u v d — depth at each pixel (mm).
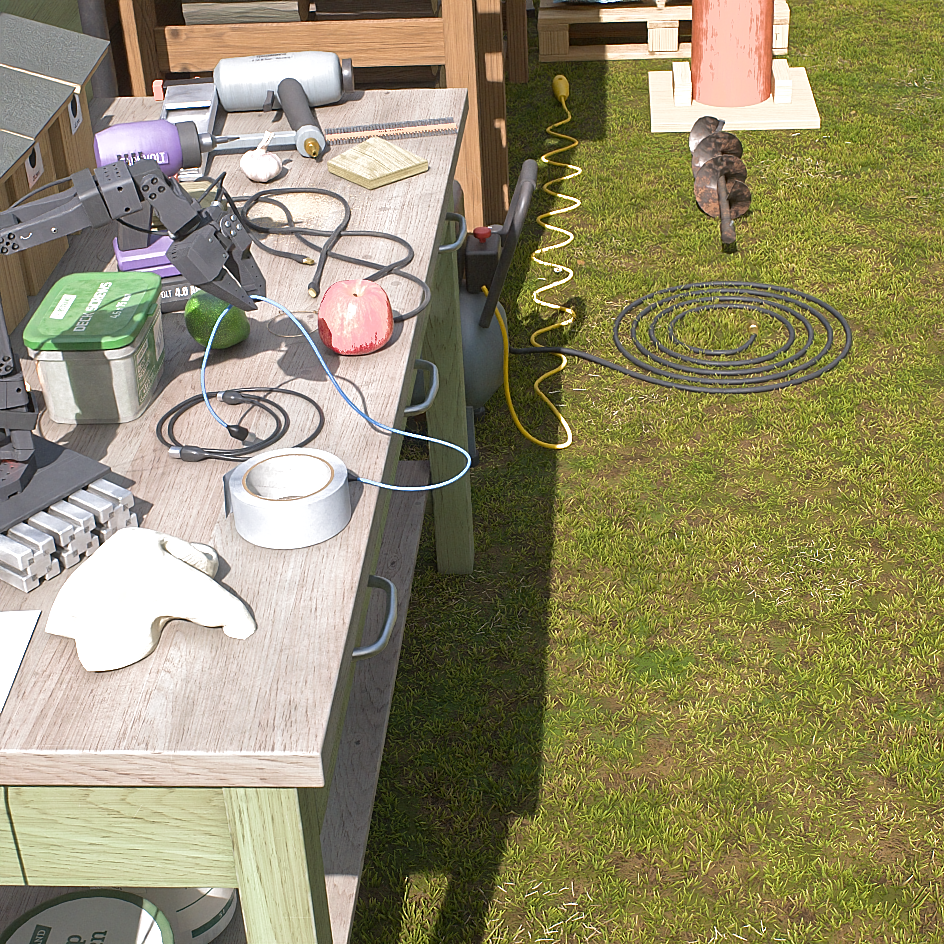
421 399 3312
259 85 2607
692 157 4541
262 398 1833
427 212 2268
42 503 1587
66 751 1353
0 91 2061
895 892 2351
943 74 5243
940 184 4492
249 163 2367
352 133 2533
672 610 2941
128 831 1447
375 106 2646
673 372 3688
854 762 2584
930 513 3148
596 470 3354
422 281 2064
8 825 1454
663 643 2858
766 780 2554
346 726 2390
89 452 1761
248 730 1362
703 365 3703
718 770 2584
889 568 3016
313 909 1466
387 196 2324
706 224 4363
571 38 5786
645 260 4191
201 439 1772
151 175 1519
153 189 1521
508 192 4401
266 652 1450
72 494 1610
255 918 1473
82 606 1466
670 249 4236
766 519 3166
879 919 2306
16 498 1597
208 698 1400
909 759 2583
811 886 2369
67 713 1393
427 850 2468
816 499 3222
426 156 2448
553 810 2513
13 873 1482
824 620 2894
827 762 2587
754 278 4076
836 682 2750
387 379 1866
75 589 1469
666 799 2535
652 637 2878
